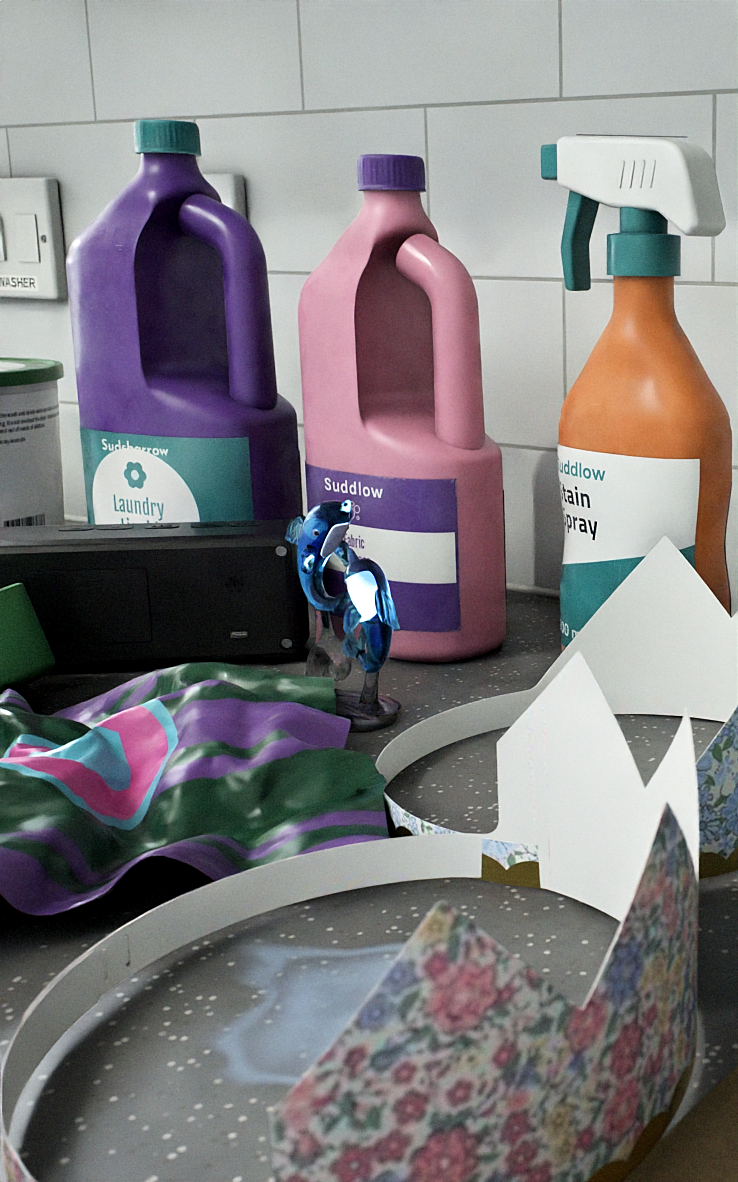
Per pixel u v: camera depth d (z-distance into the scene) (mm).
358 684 658
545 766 434
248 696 523
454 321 662
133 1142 319
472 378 671
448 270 661
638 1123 308
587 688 418
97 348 734
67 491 1040
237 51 875
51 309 1010
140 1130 324
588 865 431
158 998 381
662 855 305
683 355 612
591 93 756
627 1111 303
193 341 755
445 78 802
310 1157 252
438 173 817
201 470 726
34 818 437
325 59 842
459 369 667
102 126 948
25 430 845
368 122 835
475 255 815
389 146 831
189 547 662
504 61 780
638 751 575
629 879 416
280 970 396
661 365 606
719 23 712
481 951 262
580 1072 286
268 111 872
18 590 607
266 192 886
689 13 719
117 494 747
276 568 673
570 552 648
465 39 790
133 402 729
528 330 807
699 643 606
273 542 671
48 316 1013
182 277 743
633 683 616
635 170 599
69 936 414
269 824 484
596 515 628
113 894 441
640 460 606
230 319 727
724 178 727
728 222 731
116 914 428
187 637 671
